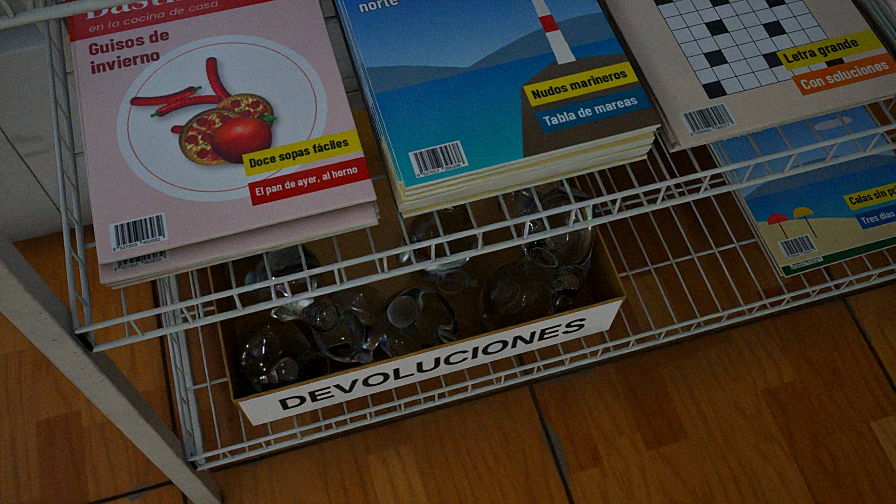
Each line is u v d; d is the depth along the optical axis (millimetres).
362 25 754
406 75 728
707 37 771
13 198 1176
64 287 1223
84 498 1082
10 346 1180
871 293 1215
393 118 706
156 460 878
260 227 678
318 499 1081
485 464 1102
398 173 686
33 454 1109
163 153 701
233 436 1120
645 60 758
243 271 1049
